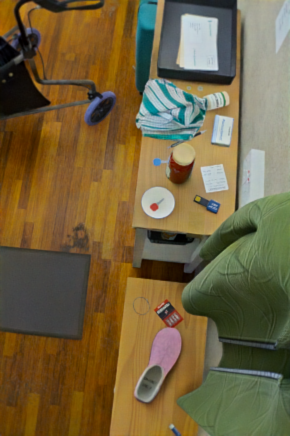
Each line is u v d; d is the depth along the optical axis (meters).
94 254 2.114
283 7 1.051
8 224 2.143
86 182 2.208
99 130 2.284
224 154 1.392
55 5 1.468
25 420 1.908
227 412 0.797
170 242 1.853
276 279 0.605
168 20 1.521
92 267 2.098
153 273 2.096
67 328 2.012
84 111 2.312
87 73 2.374
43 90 2.341
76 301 2.045
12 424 1.902
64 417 1.917
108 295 2.065
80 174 2.218
